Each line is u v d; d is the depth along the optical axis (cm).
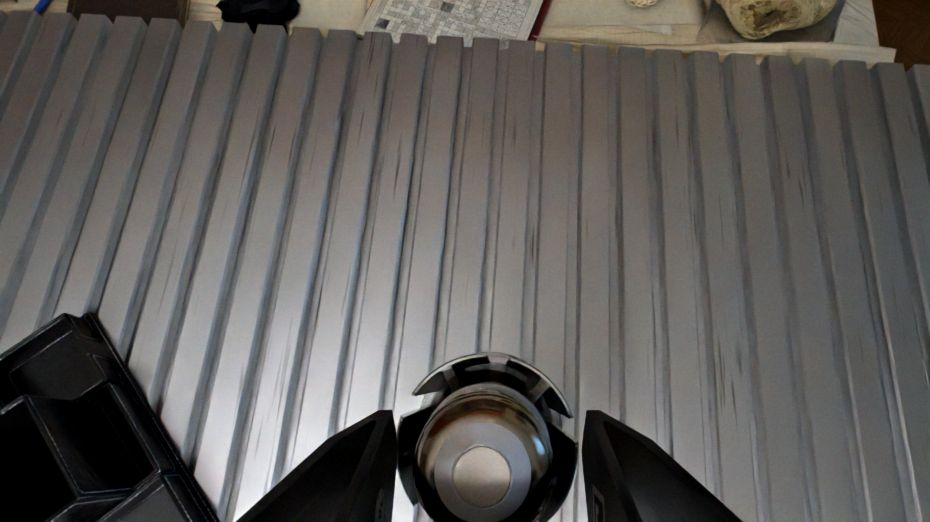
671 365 37.2
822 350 37.5
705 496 10.0
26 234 40.2
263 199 41.1
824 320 38.2
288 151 42.4
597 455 11.1
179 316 39.1
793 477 34.9
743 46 74.7
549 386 13.5
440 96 44.0
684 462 35.2
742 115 43.6
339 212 40.7
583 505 34.3
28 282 38.9
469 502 9.0
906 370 37.1
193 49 45.4
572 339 38.9
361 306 38.5
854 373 37.0
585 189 41.4
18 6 81.5
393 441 12.5
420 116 44.8
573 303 39.8
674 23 81.0
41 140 42.6
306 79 44.5
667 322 38.2
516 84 44.4
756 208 41.0
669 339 37.7
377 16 77.1
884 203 41.1
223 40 45.8
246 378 36.9
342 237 40.1
